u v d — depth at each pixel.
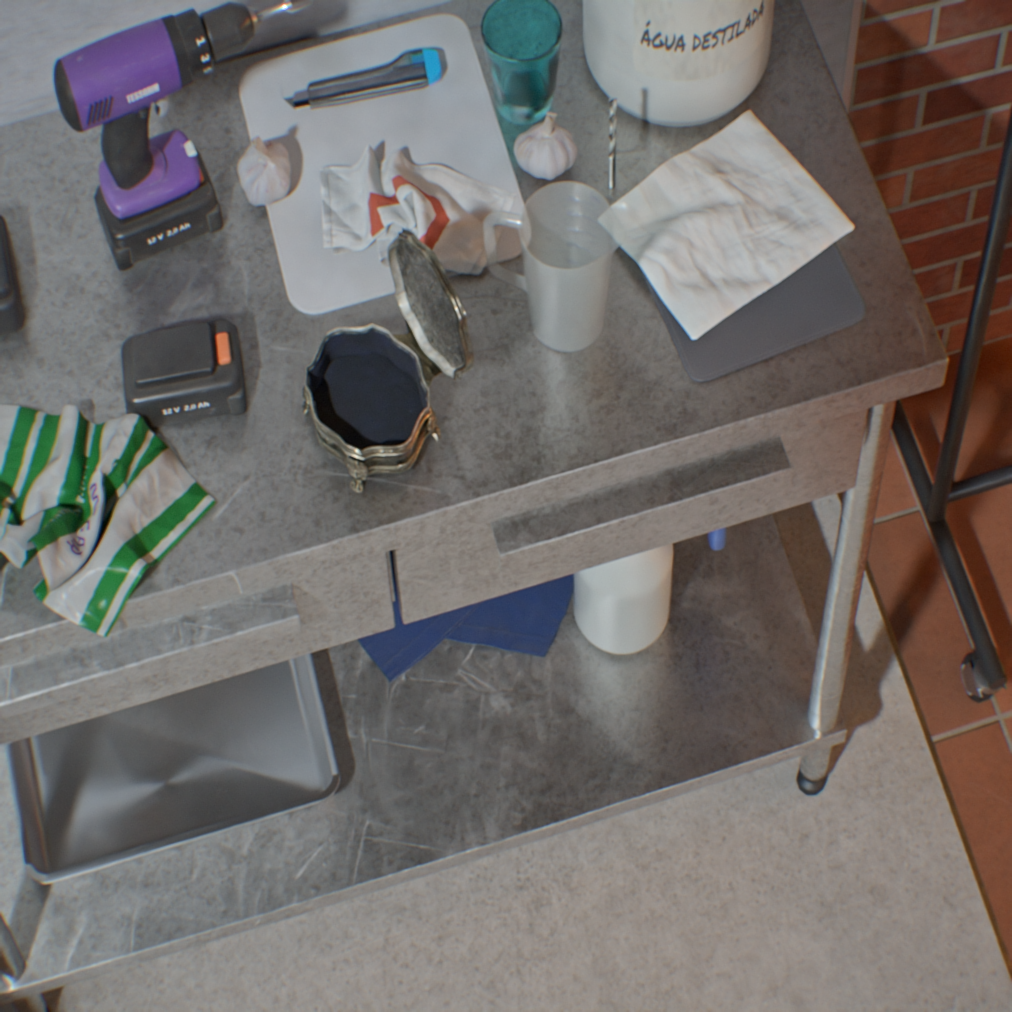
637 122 2.323
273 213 2.272
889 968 2.820
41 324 2.218
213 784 2.777
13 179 2.305
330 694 2.835
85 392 2.179
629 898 2.873
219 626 2.126
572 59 2.365
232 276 2.240
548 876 2.889
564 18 2.392
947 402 3.217
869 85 2.742
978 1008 2.792
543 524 2.172
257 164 2.246
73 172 2.307
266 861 2.730
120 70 2.071
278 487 2.124
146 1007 2.812
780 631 2.866
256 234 2.264
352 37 2.381
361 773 2.784
